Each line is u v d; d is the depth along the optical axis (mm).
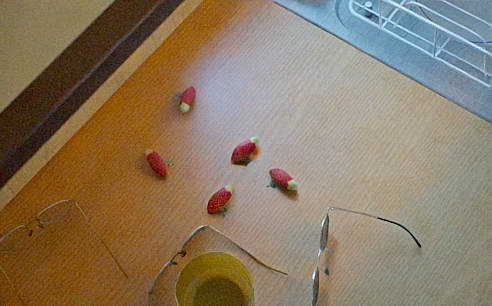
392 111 1152
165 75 1211
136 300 1049
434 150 1118
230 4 1264
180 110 1180
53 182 1140
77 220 1109
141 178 1132
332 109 1161
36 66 517
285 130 1151
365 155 1122
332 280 1041
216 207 1090
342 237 1068
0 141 502
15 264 1085
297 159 1127
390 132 1136
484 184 1088
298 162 1125
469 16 1144
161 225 1096
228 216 1095
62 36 523
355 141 1134
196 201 1109
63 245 1093
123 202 1117
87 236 1097
